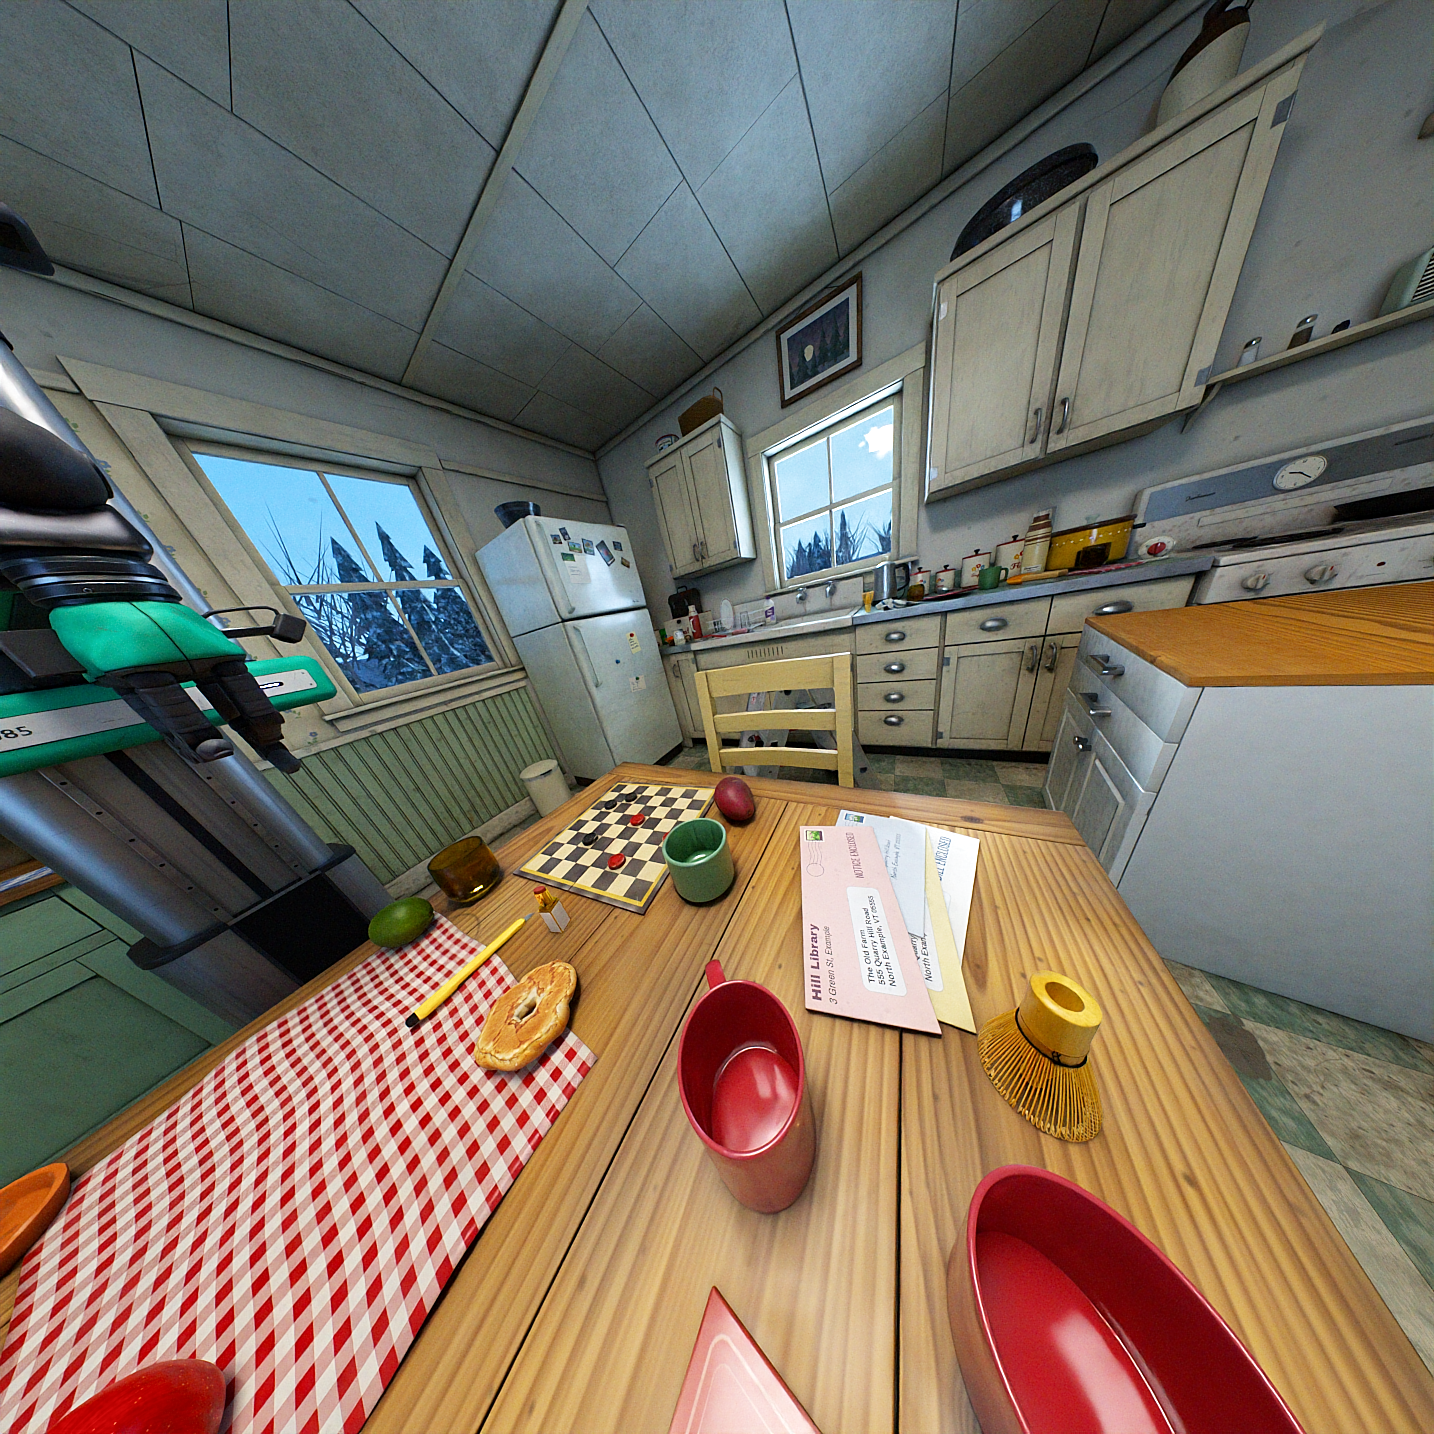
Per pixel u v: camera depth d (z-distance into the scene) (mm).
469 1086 277
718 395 1991
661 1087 250
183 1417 151
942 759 1777
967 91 1038
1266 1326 137
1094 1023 164
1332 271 1002
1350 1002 634
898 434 1733
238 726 302
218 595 1193
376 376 1522
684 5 777
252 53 712
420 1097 276
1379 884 555
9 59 658
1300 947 643
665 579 2782
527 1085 269
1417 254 937
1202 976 748
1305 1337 133
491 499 1976
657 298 1472
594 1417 149
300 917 678
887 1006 259
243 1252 216
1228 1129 181
